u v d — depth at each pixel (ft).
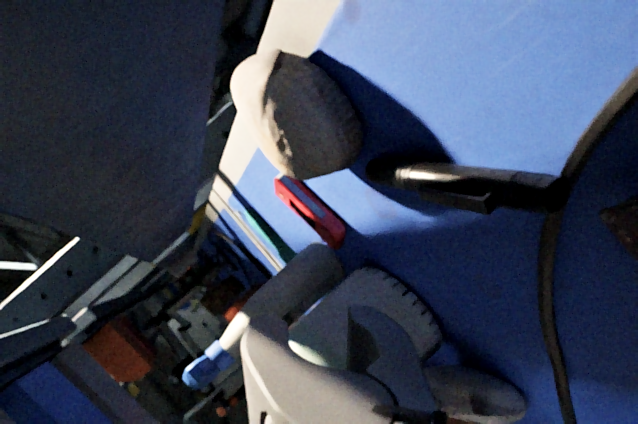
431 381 1.203
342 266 1.604
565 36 0.452
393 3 0.594
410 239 1.042
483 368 1.254
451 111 0.650
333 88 0.803
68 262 2.054
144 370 3.073
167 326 4.477
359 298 1.267
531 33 0.477
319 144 0.846
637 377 0.747
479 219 0.780
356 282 1.314
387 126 0.799
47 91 0.320
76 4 0.267
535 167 0.601
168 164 0.784
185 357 4.155
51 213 0.543
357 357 0.799
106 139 0.477
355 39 0.702
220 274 7.393
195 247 7.639
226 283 5.341
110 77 0.372
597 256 0.627
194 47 0.448
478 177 0.633
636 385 0.765
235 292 5.356
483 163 0.674
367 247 1.294
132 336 3.344
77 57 0.313
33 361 1.867
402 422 0.540
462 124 0.651
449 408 1.153
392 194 0.959
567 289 0.728
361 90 0.784
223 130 2.079
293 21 0.809
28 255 31.694
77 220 0.652
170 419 4.694
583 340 0.792
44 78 0.305
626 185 0.516
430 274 1.091
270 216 1.937
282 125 0.844
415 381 0.601
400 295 1.229
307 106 0.814
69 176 0.486
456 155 0.709
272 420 0.613
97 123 0.427
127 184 0.692
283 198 1.395
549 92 0.509
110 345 3.024
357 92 0.797
